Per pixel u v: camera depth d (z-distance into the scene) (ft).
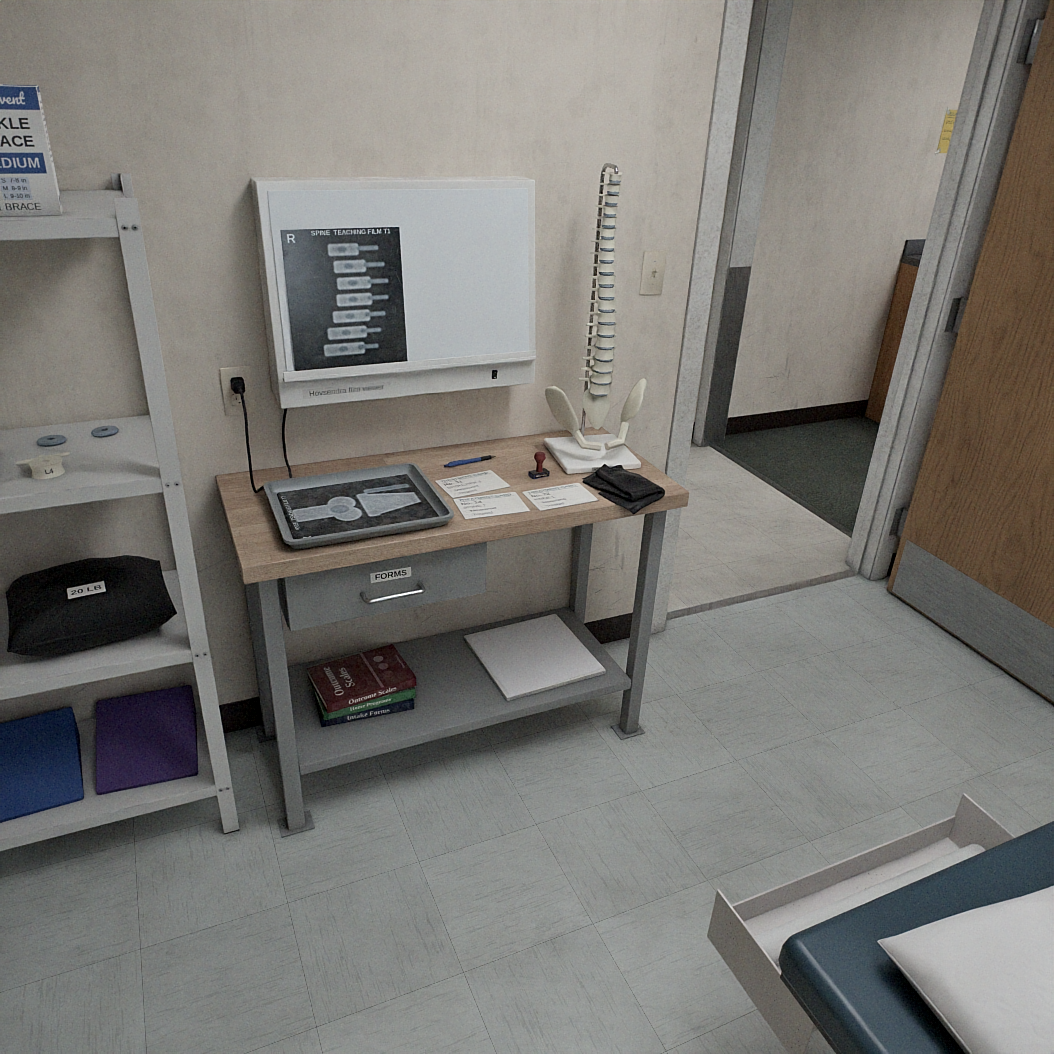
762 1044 5.446
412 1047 5.333
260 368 6.426
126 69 5.258
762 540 11.490
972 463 9.036
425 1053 5.304
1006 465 8.670
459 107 6.173
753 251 13.006
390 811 7.029
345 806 7.054
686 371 8.023
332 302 6.063
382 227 6.038
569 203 6.850
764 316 14.039
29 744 6.485
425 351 6.478
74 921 5.993
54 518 6.292
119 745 6.614
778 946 4.412
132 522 6.547
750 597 10.187
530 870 6.572
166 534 6.702
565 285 7.160
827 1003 3.629
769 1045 5.442
